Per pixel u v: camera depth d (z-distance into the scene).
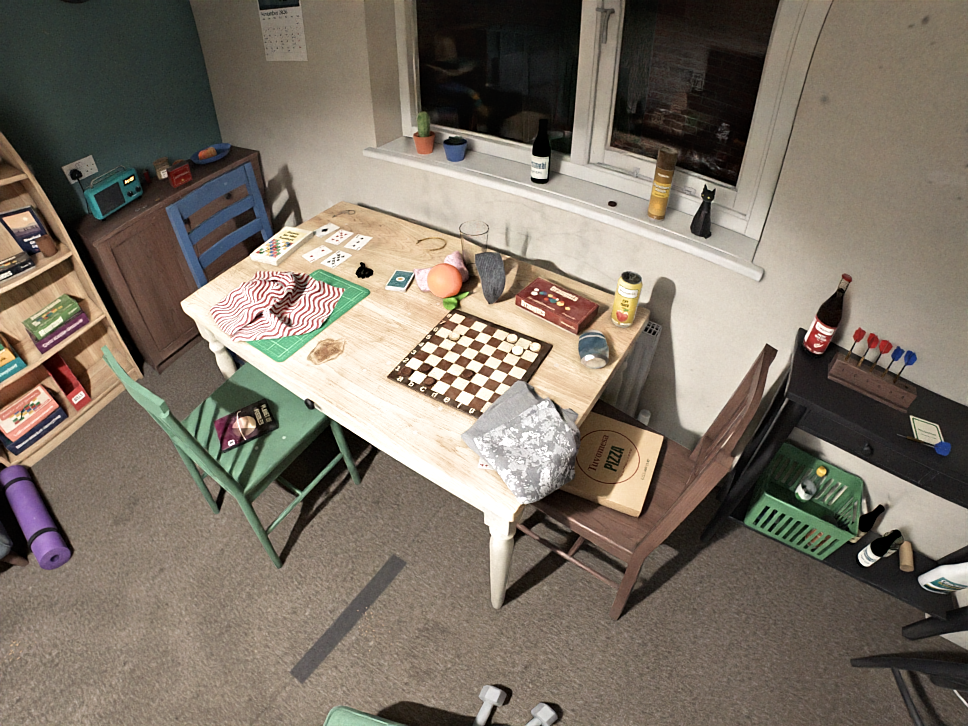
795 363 1.178
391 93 1.749
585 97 1.411
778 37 0.993
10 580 1.466
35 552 1.453
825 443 1.454
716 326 1.478
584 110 1.442
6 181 1.401
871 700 1.222
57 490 1.751
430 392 1.177
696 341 1.556
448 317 1.369
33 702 1.216
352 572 1.621
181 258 2.125
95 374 2.146
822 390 1.110
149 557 1.586
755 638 1.406
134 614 1.420
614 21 1.215
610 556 1.668
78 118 1.691
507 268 1.549
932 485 1.001
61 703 1.212
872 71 0.815
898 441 0.984
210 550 1.638
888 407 1.063
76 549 1.569
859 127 0.891
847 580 1.511
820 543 1.390
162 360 2.234
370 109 1.718
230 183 1.759
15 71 1.492
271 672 1.345
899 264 1.003
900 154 0.869
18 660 1.291
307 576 1.600
